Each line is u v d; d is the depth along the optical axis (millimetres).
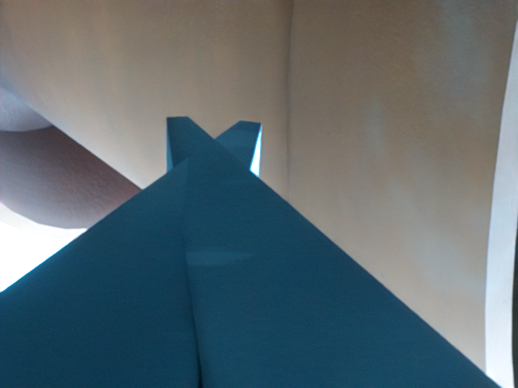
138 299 64
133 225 73
